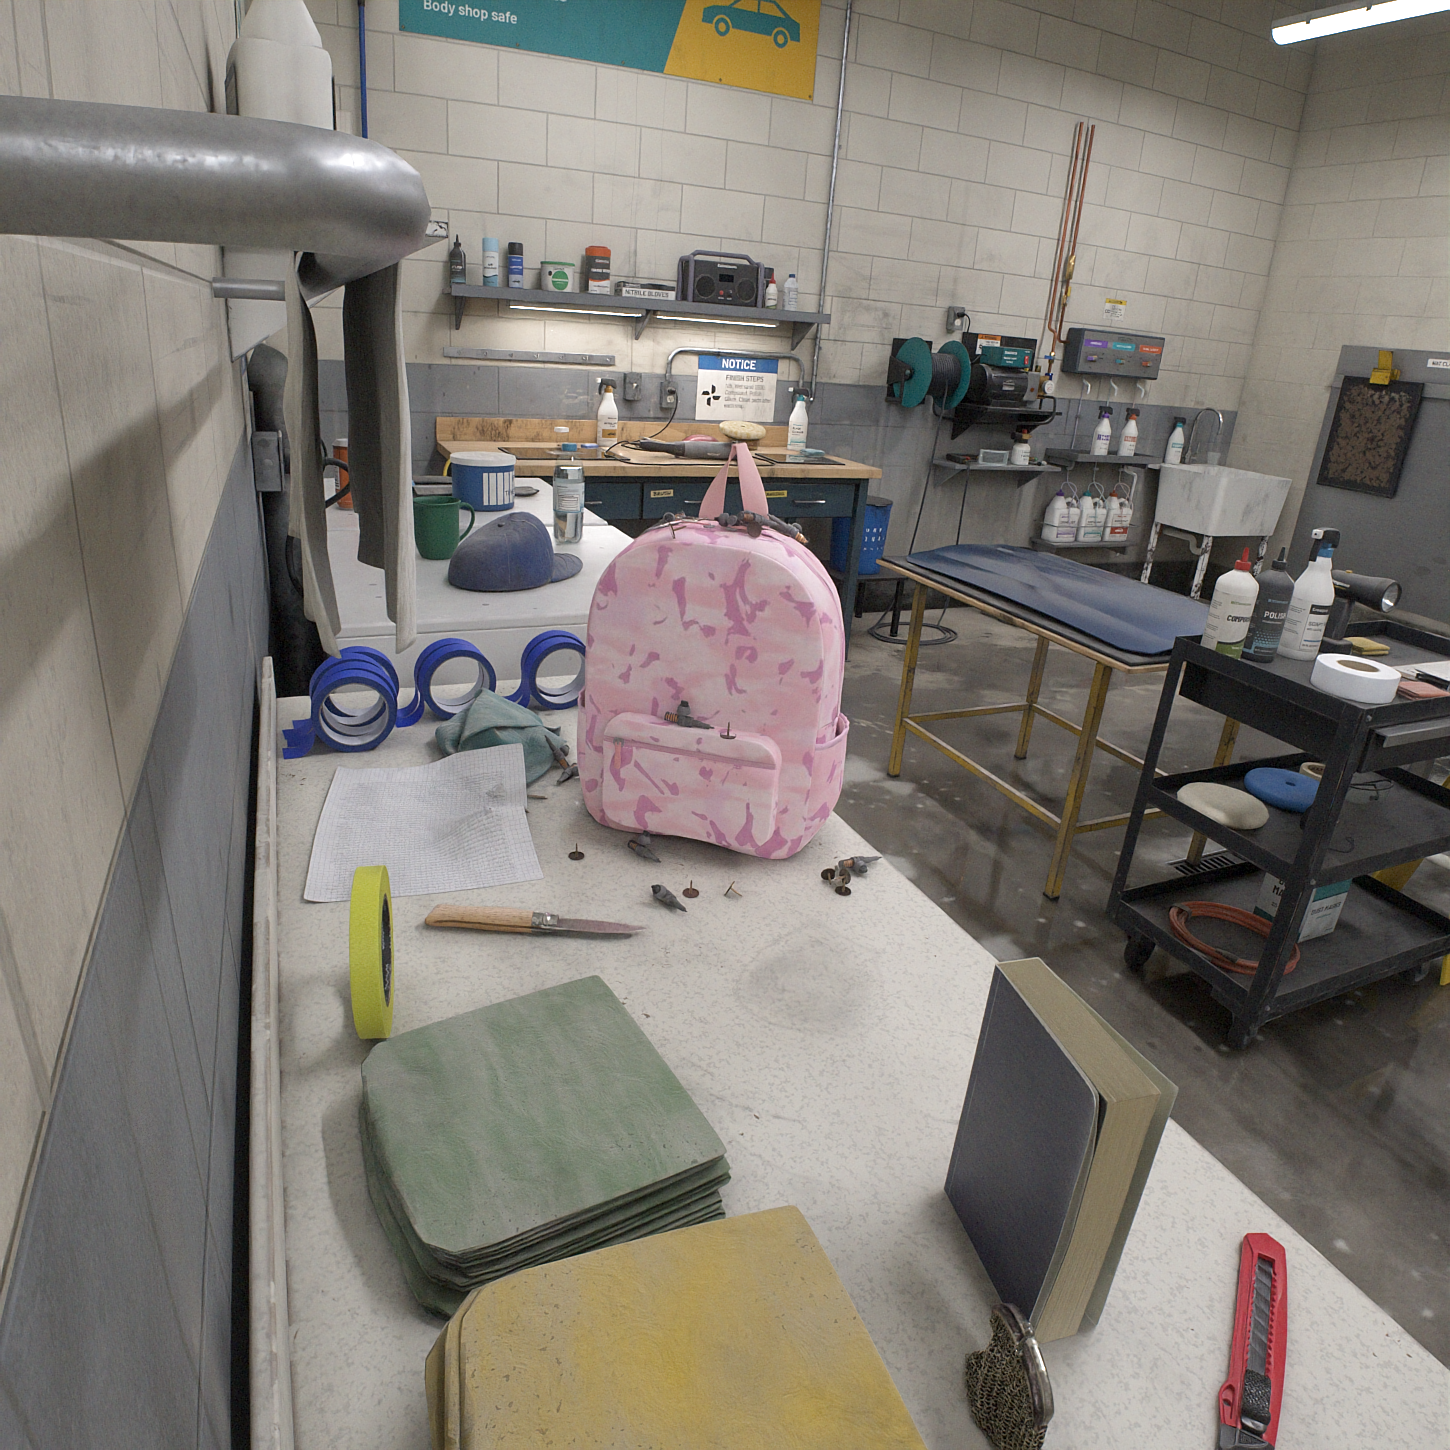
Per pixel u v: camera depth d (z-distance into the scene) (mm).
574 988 696
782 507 4066
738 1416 386
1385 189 4911
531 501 2427
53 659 264
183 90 777
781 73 4082
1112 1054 468
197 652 618
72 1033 244
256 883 764
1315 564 2043
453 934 820
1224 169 5198
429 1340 485
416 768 1112
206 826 579
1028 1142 502
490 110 3705
